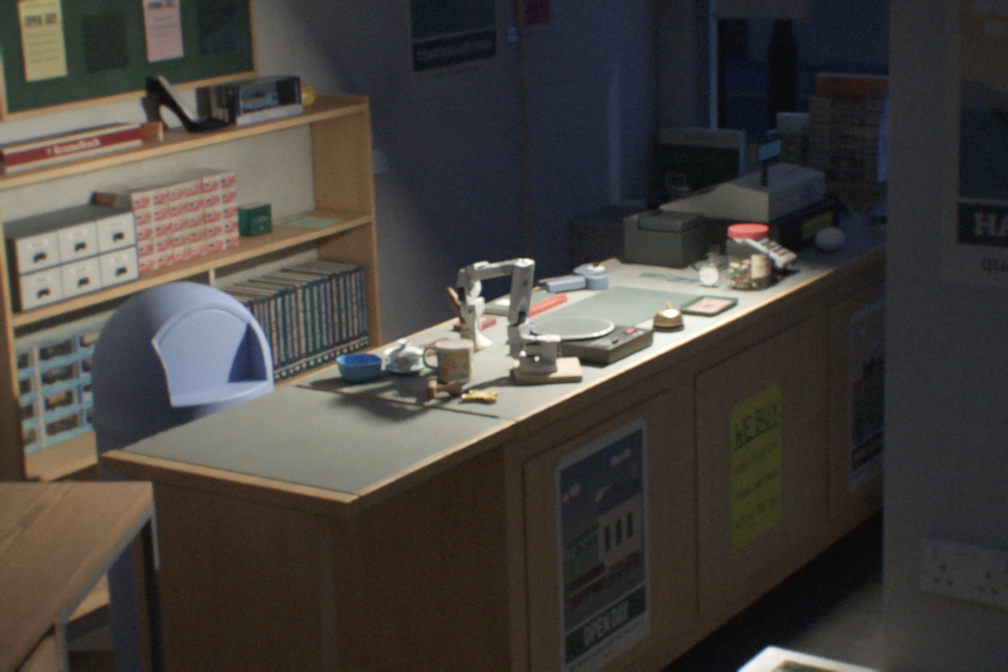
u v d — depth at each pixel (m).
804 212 5.899
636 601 4.910
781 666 3.256
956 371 3.103
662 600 5.025
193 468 4.064
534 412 4.365
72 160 5.517
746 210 5.793
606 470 4.716
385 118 6.977
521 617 4.482
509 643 4.457
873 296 5.944
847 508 5.971
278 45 6.461
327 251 6.698
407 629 4.617
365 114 6.480
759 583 5.512
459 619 4.523
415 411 4.402
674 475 5.026
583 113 8.078
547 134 7.868
